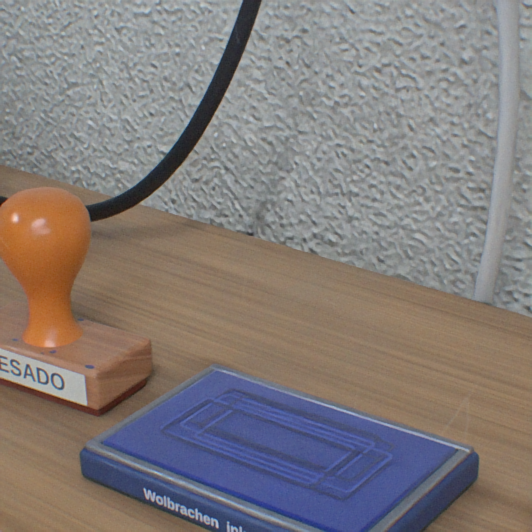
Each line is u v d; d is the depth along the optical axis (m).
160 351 0.421
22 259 0.374
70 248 0.376
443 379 0.400
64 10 0.602
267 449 0.342
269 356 0.416
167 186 0.595
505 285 0.494
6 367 0.393
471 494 0.340
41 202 0.375
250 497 0.322
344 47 0.507
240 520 0.319
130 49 0.582
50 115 0.632
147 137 0.593
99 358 0.382
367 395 0.392
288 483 0.327
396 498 0.320
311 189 0.541
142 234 0.514
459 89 0.480
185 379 0.403
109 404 0.385
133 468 0.339
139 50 0.579
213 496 0.324
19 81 0.639
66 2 0.600
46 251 0.372
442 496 0.329
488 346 0.419
